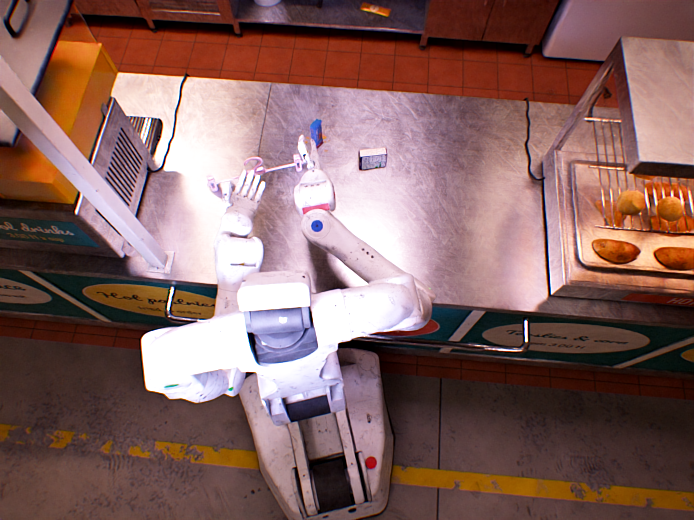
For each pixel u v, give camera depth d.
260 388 1.192
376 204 1.571
